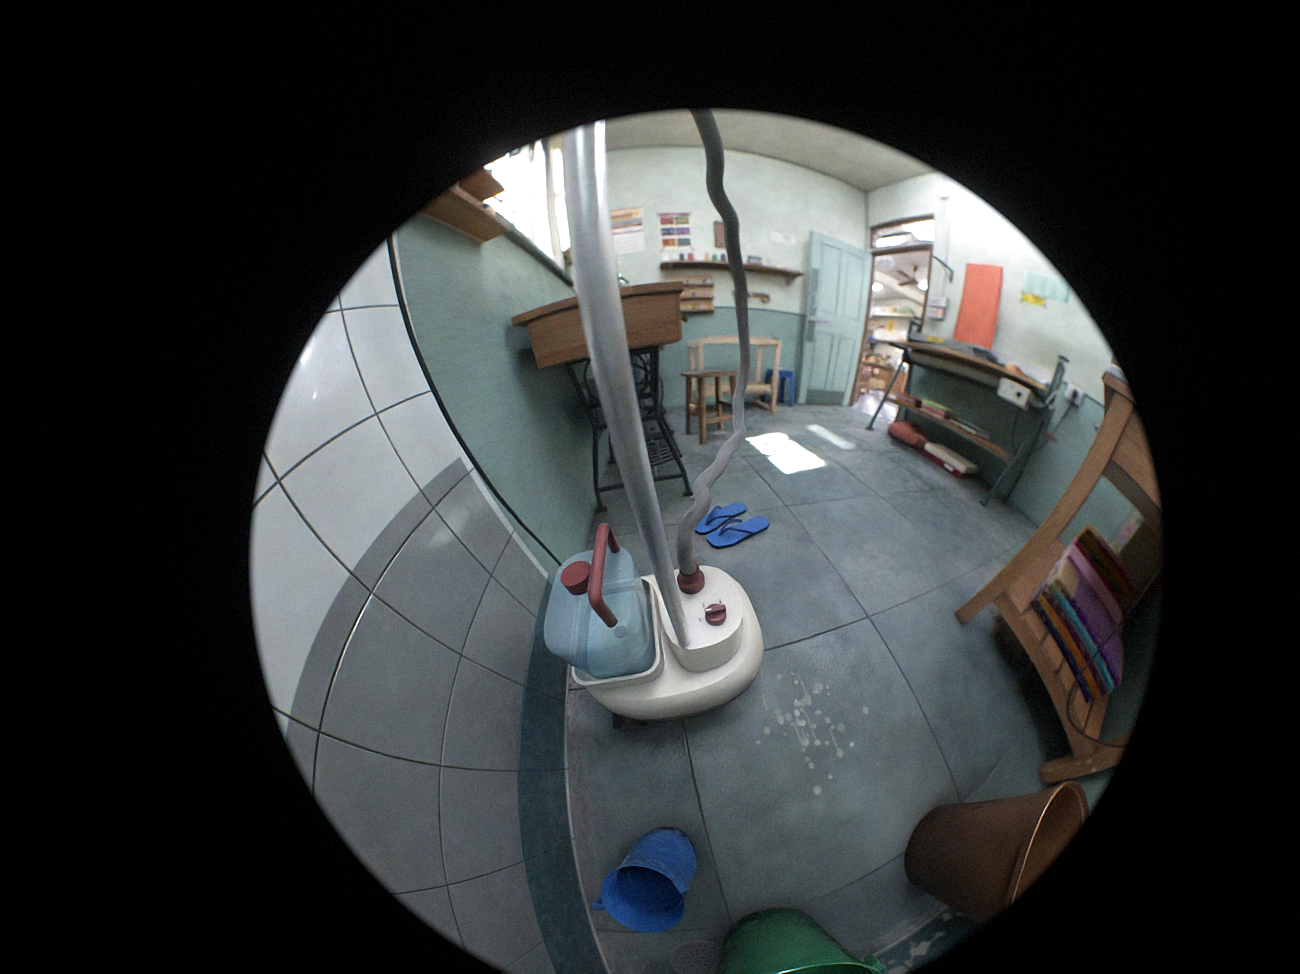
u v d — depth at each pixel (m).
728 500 0.986
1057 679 0.195
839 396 2.443
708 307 1.627
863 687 0.457
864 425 1.930
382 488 0.127
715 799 0.336
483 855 0.097
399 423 0.135
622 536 0.856
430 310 0.111
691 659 0.326
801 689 0.473
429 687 0.159
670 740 0.416
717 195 0.102
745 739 0.412
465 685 0.216
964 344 0.755
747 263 1.221
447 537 0.235
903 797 0.277
